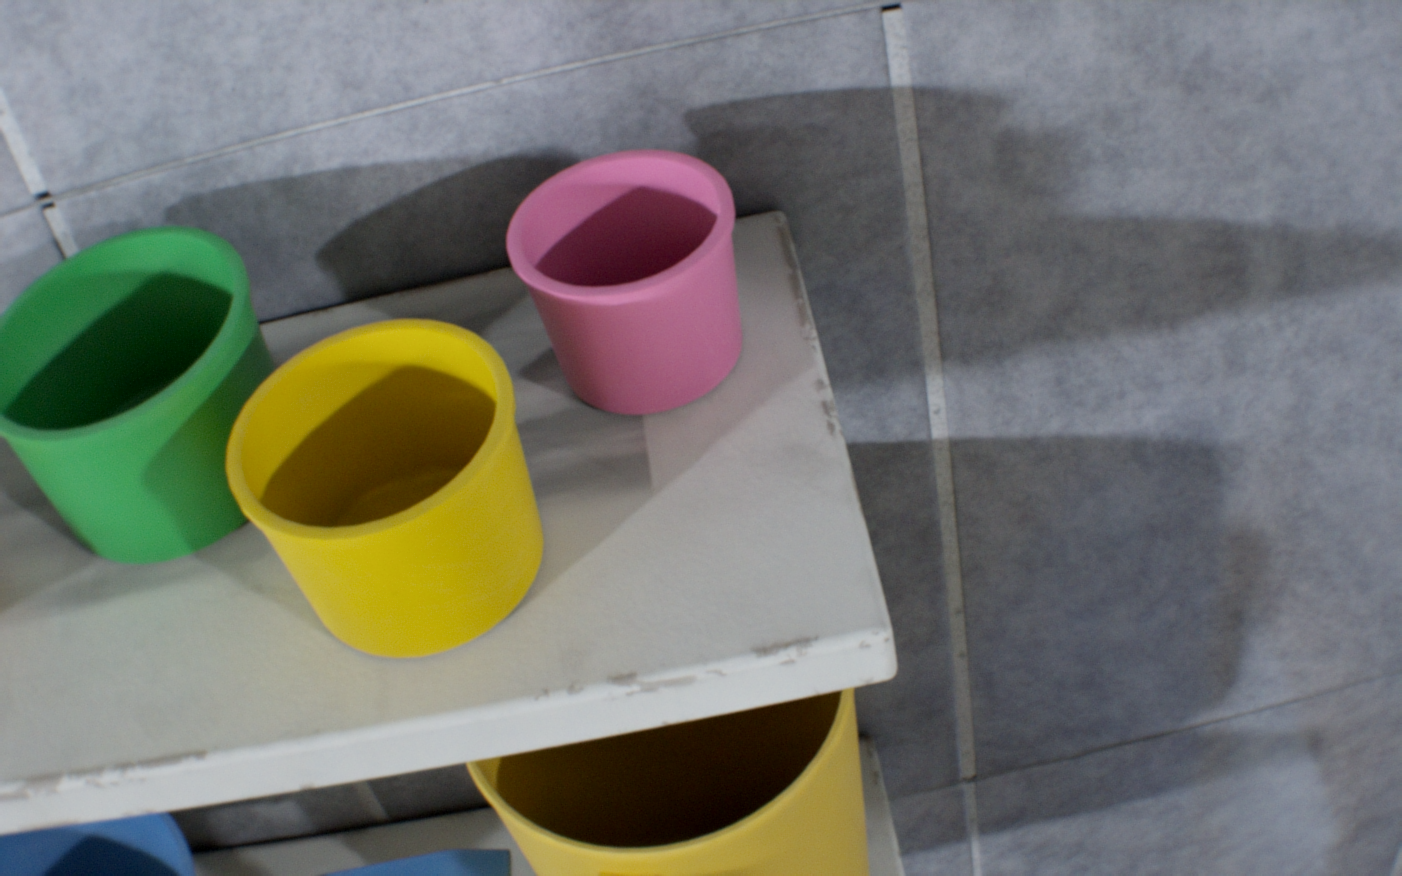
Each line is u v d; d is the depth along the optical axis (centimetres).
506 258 51.1
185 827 70.2
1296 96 50.3
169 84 44.9
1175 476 62.2
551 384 46.9
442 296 50.3
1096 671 70.4
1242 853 84.7
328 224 49.2
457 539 38.4
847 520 41.9
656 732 62.0
